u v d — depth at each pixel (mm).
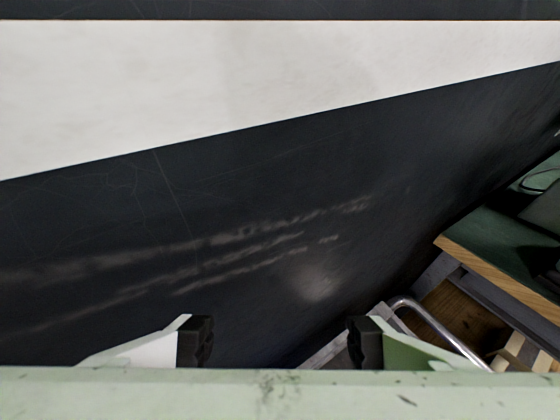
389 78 109
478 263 356
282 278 189
